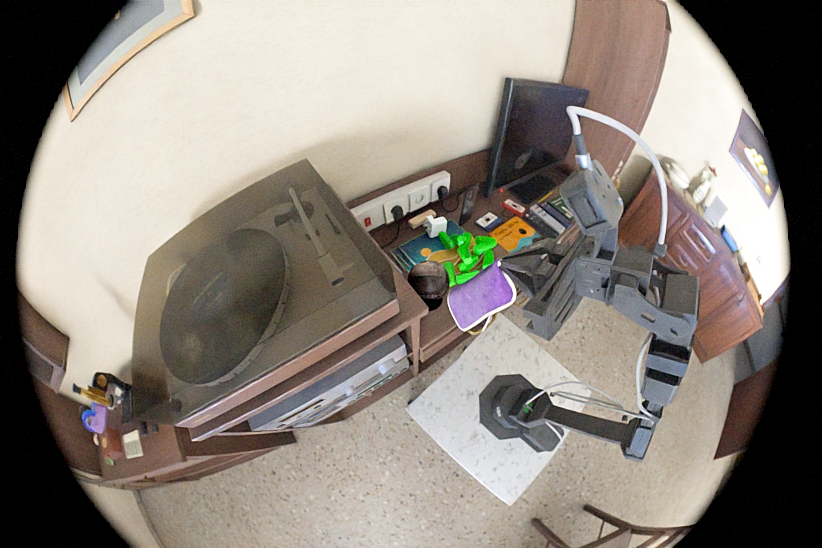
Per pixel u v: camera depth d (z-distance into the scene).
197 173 0.344
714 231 0.575
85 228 0.166
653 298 1.244
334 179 0.587
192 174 0.336
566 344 1.175
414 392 1.117
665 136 0.816
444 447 0.515
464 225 0.804
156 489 0.493
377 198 0.696
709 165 0.516
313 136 0.462
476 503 0.736
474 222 0.803
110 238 0.243
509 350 0.662
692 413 0.576
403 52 0.399
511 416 0.469
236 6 0.140
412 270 0.580
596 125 0.708
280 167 0.469
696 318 0.072
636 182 1.310
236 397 0.232
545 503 0.656
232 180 0.413
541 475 0.765
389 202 0.686
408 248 0.753
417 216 0.801
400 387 1.137
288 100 0.364
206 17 0.121
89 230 0.179
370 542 0.624
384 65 0.409
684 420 0.589
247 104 0.318
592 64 0.514
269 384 0.259
